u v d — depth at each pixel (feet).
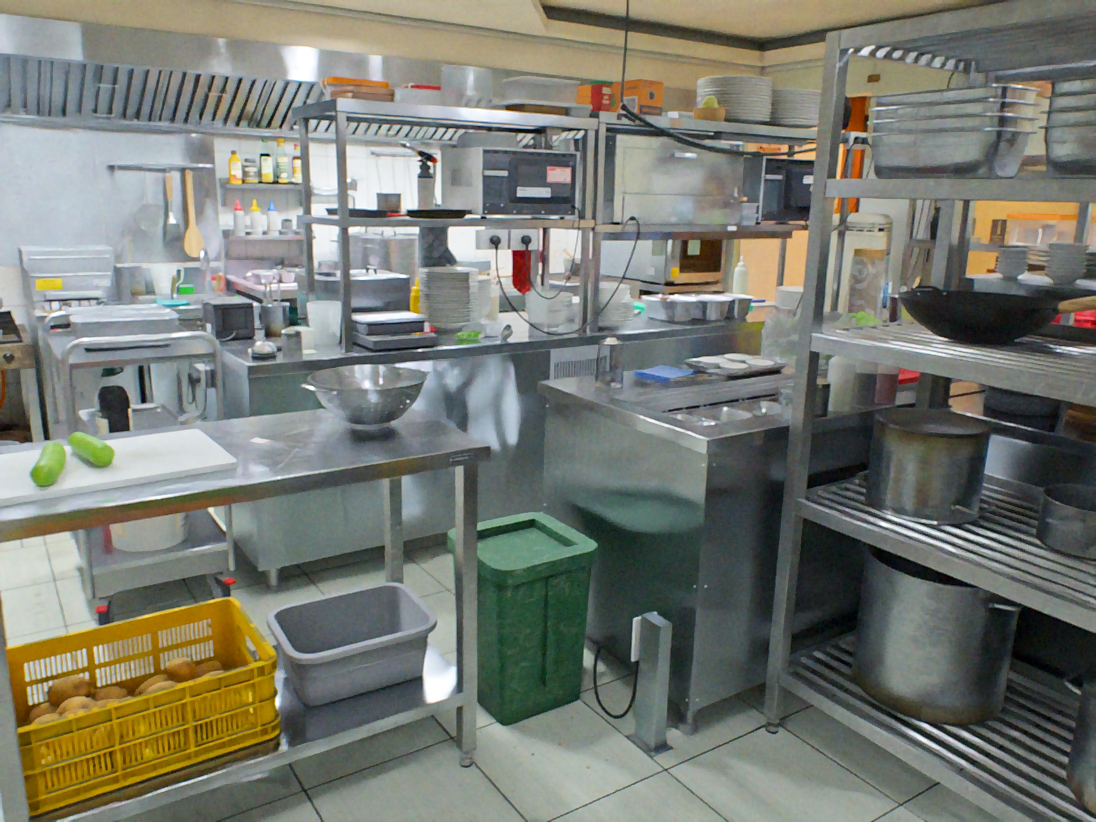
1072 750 6.108
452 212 10.442
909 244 14.719
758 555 7.518
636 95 11.565
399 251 15.643
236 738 6.234
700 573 7.160
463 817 6.643
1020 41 6.323
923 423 6.824
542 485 11.915
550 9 15.619
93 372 13.139
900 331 7.206
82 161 14.666
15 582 10.376
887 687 6.998
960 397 8.528
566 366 12.992
